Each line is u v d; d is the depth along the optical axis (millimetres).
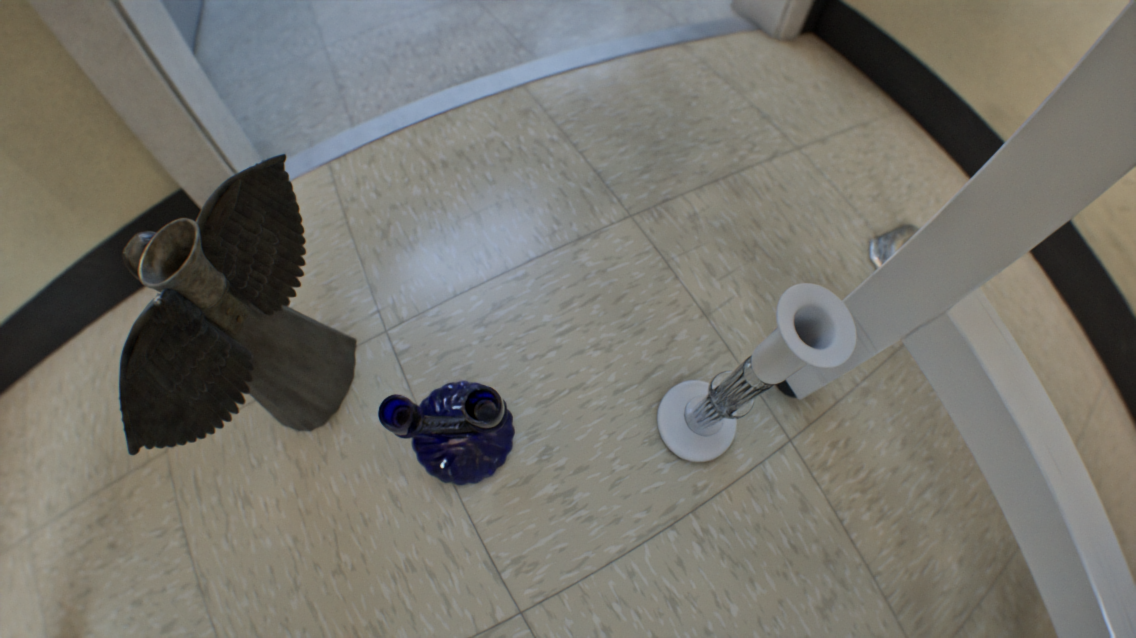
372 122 570
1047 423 191
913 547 365
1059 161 126
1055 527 174
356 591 343
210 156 387
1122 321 407
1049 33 353
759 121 598
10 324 331
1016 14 382
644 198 524
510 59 637
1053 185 133
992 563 351
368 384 422
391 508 375
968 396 223
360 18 707
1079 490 173
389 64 634
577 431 411
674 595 353
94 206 335
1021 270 520
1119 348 421
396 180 528
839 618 340
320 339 376
